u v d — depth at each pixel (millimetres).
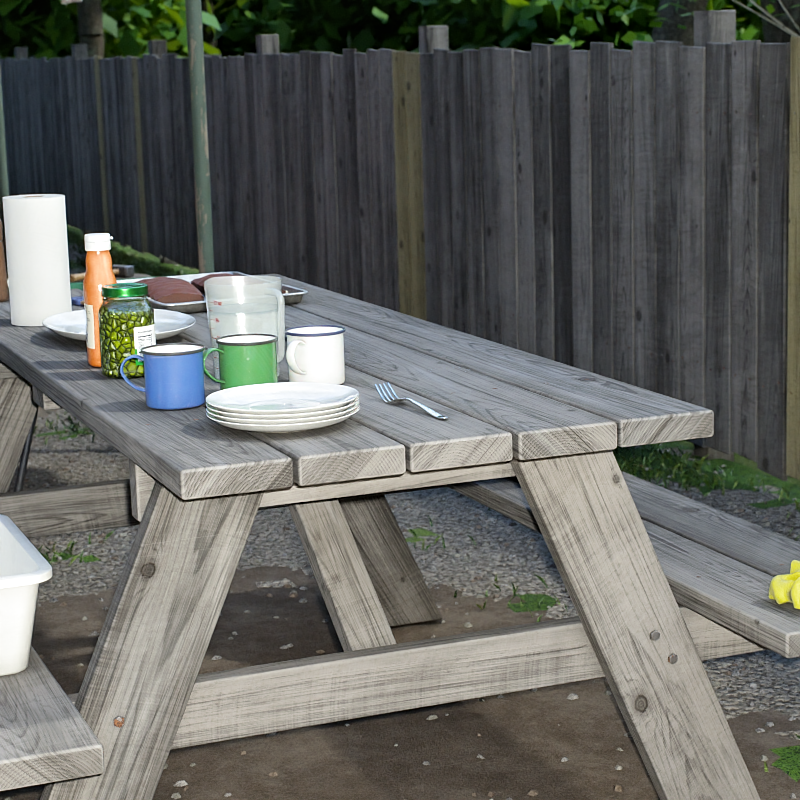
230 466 2249
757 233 5188
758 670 3761
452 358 2959
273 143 8990
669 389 5706
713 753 2859
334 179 8252
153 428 2479
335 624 2775
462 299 7086
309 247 8647
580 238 6154
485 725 3501
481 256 6886
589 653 2794
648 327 5791
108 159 12118
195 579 2504
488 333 6897
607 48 5863
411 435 2384
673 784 2841
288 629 4119
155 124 10960
